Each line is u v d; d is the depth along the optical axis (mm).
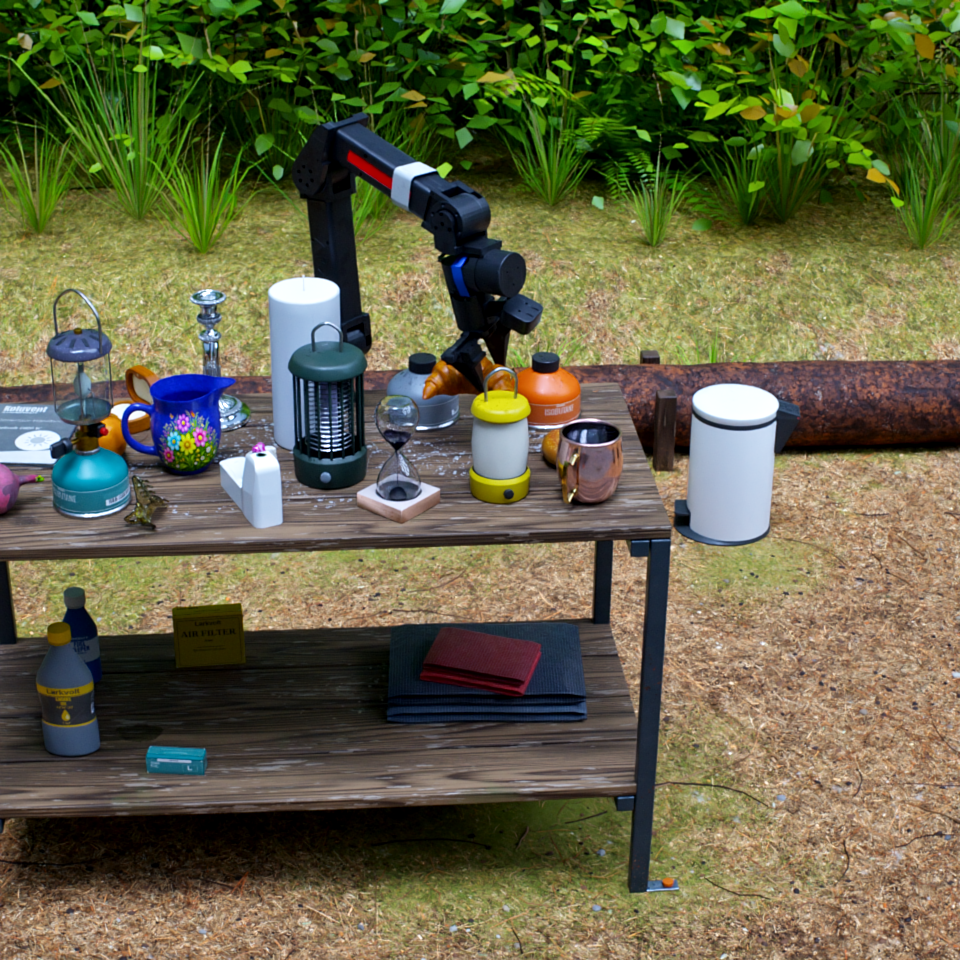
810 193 4846
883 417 4142
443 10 4770
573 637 3042
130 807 2712
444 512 2610
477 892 2856
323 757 2824
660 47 4940
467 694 2911
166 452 2675
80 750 2809
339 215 2771
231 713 2926
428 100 4915
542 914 2810
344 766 2804
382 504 2589
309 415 2745
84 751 2812
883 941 2739
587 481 2595
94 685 2991
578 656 2995
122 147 4614
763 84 5068
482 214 2619
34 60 5411
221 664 3050
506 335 2744
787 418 3756
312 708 2945
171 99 4931
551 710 2901
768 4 4849
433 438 2816
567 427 2639
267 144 4876
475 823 3011
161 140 4756
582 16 4886
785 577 3711
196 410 2651
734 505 3787
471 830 2995
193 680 3008
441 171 4607
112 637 3120
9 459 2736
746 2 4964
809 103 4452
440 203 2603
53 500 2620
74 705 2774
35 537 2540
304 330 2686
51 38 4795
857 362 4186
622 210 4812
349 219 2789
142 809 2715
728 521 3804
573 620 3178
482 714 2912
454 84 4928
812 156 4884
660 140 5063
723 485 3772
